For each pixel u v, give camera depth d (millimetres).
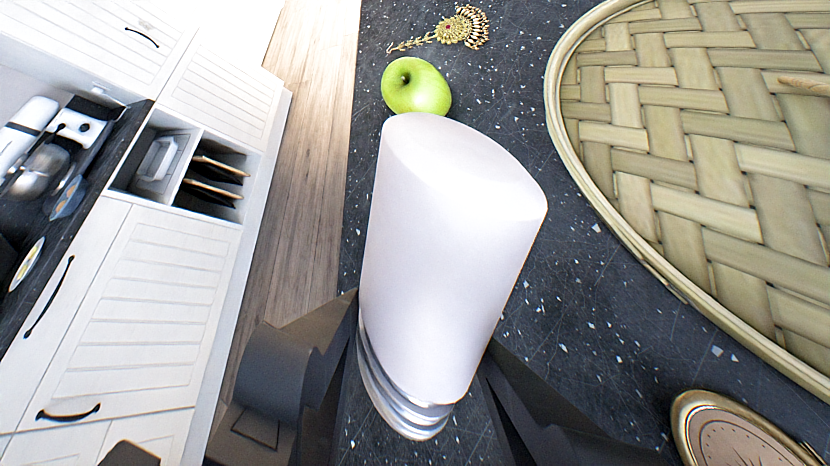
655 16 214
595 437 59
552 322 184
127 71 1153
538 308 191
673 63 185
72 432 757
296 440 64
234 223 1271
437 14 408
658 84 184
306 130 1620
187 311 1032
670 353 153
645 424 146
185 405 942
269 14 2779
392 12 477
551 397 77
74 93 1421
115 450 61
